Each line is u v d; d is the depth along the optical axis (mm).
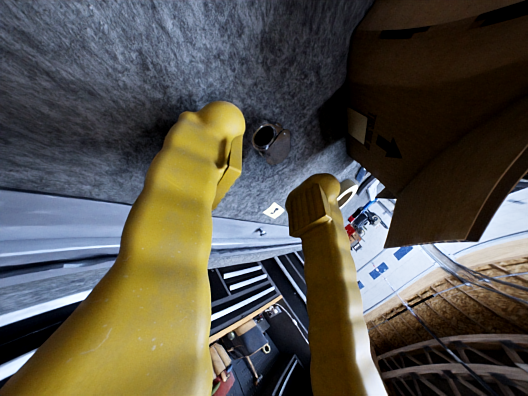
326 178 104
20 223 80
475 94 78
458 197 71
